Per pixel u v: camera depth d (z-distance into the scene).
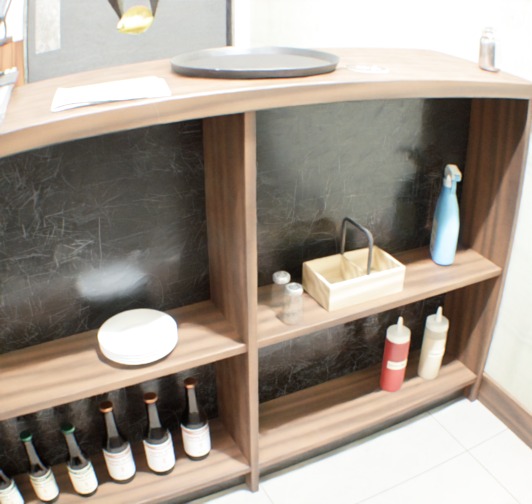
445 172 1.528
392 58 1.347
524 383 1.655
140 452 1.535
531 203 1.466
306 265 1.447
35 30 2.227
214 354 1.265
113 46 2.460
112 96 0.930
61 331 1.301
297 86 1.004
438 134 1.513
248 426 1.428
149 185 1.228
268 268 1.482
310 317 1.381
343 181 1.452
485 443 1.693
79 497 1.388
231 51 1.302
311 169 1.392
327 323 1.372
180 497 1.502
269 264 1.477
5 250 1.142
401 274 1.450
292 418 1.654
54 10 2.215
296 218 1.445
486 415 1.800
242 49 1.308
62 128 0.855
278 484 1.586
